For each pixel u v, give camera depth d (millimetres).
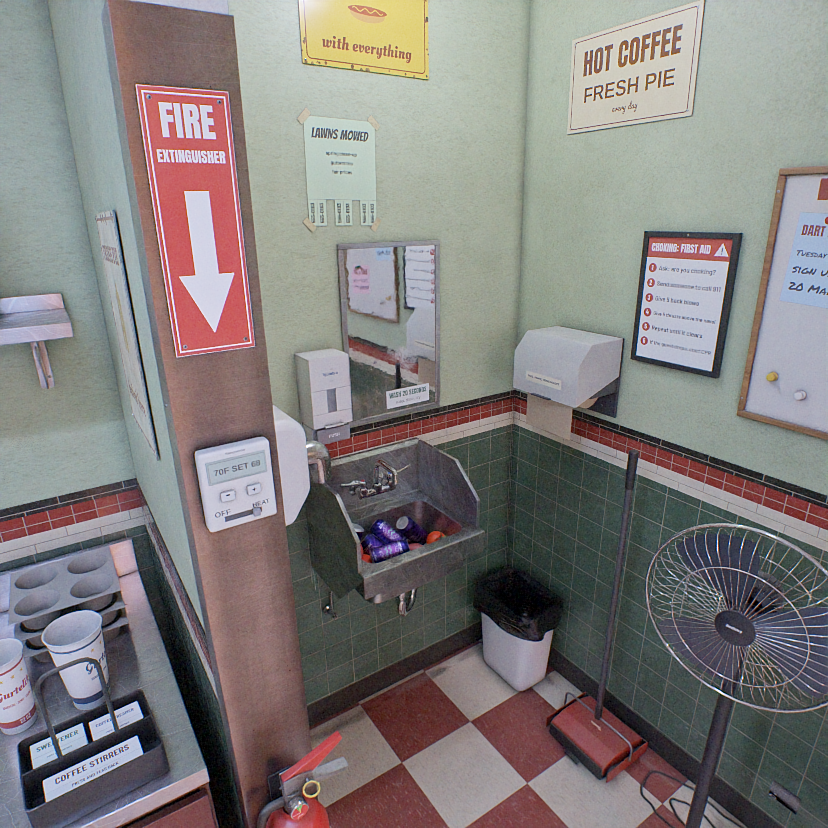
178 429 714
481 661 2373
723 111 1340
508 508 2356
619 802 1772
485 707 2145
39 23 1117
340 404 1649
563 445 2023
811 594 1394
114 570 1299
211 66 621
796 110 1211
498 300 2012
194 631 1036
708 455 1559
